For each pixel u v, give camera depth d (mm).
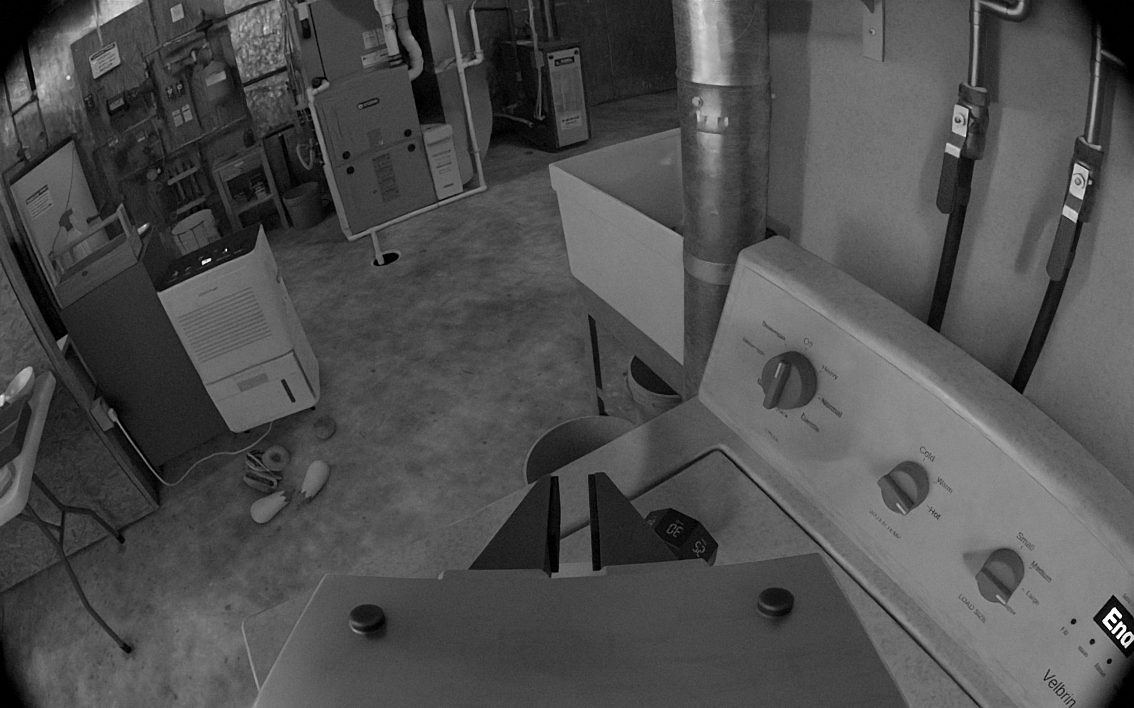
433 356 2262
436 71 2909
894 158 500
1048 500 304
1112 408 345
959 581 377
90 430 1467
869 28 435
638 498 559
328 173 2889
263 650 455
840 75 507
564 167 1385
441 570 519
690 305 740
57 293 1350
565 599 93
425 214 3273
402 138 3005
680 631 83
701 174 606
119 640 1275
